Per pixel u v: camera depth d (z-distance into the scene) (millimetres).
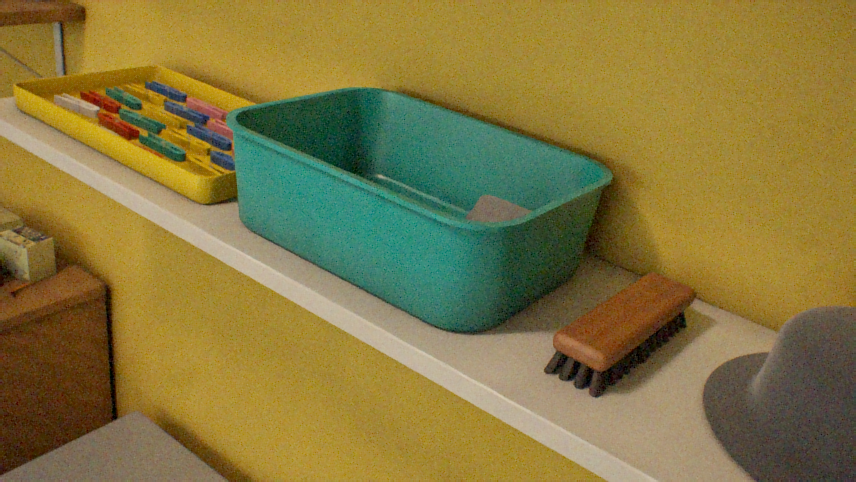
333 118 835
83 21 1229
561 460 886
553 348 626
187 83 1056
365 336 632
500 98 806
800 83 632
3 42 1402
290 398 1166
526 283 650
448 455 994
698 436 548
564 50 748
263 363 1184
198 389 1317
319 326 1080
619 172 748
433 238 595
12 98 986
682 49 681
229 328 1213
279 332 1139
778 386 538
